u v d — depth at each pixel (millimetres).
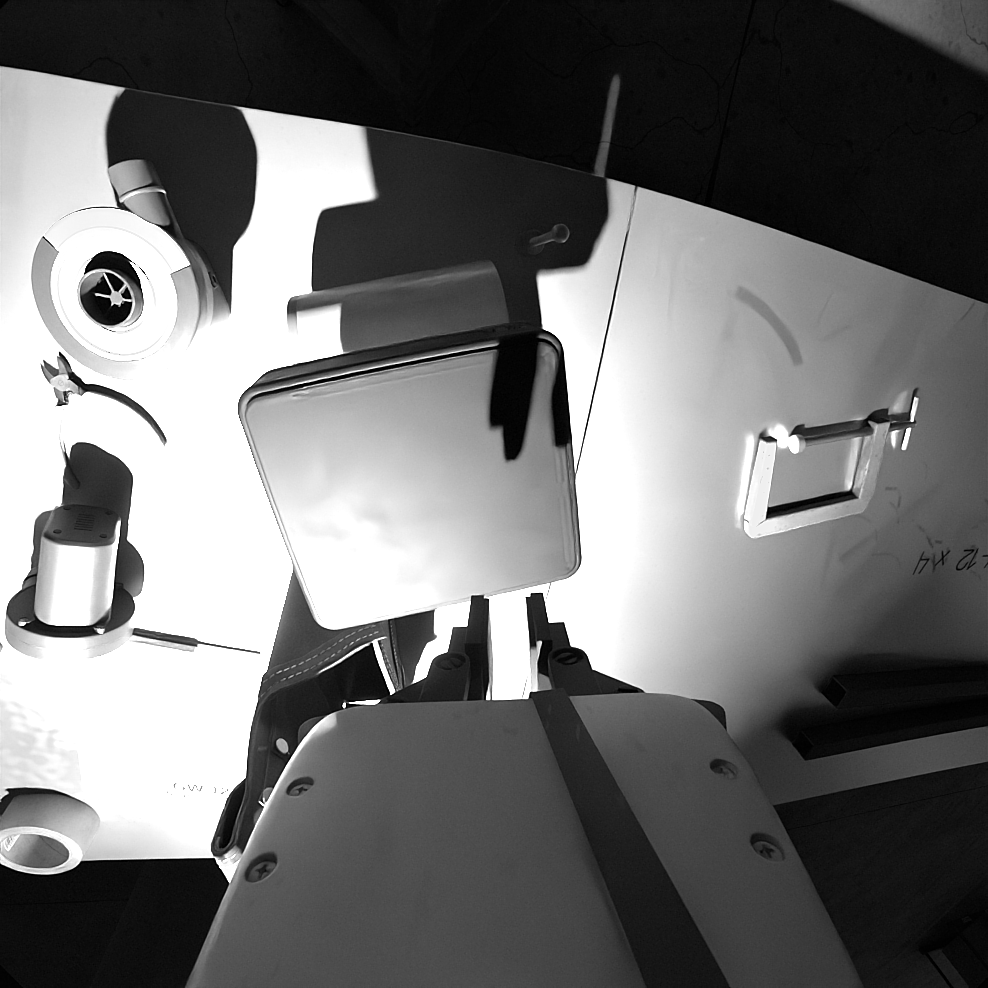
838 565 646
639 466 520
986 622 801
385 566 244
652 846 64
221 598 493
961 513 662
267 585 497
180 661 496
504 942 56
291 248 379
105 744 539
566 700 112
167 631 497
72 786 563
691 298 457
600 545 551
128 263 264
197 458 432
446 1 745
